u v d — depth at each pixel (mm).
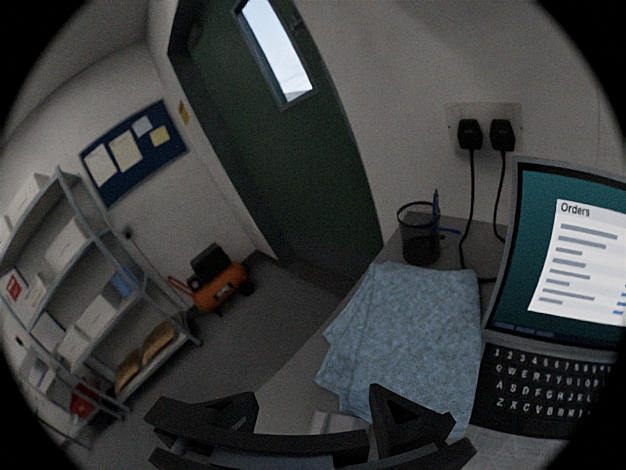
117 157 990
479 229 334
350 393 193
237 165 1316
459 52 173
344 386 203
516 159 108
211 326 1504
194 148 1440
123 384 875
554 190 85
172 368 1210
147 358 1072
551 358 89
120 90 815
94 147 817
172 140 1282
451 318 210
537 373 92
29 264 444
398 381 183
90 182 860
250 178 1405
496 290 159
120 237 1138
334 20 256
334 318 334
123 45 605
